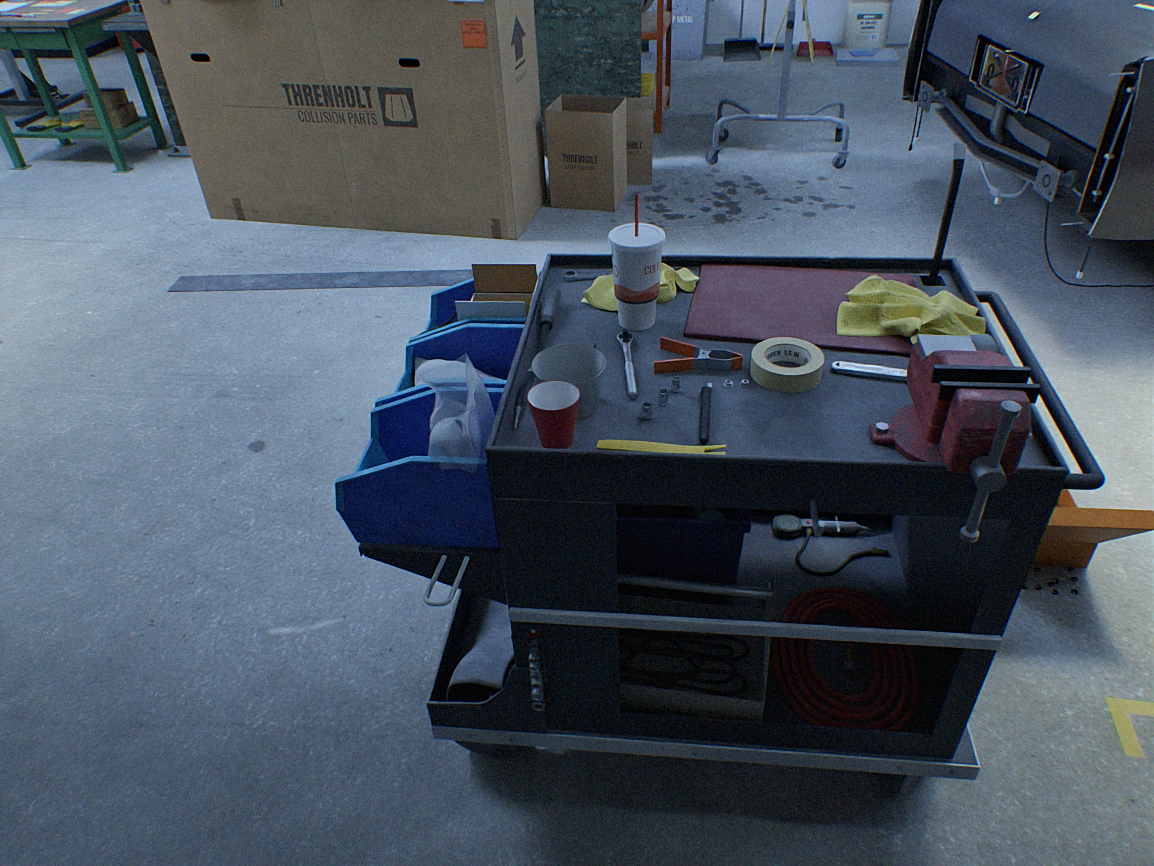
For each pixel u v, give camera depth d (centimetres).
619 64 487.8
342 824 190.1
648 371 150.2
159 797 197.1
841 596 197.9
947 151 509.8
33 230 469.5
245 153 442.4
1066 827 183.0
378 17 382.7
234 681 222.3
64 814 194.7
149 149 573.4
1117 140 301.6
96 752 207.2
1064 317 351.6
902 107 580.0
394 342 357.3
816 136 540.4
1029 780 191.8
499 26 375.8
